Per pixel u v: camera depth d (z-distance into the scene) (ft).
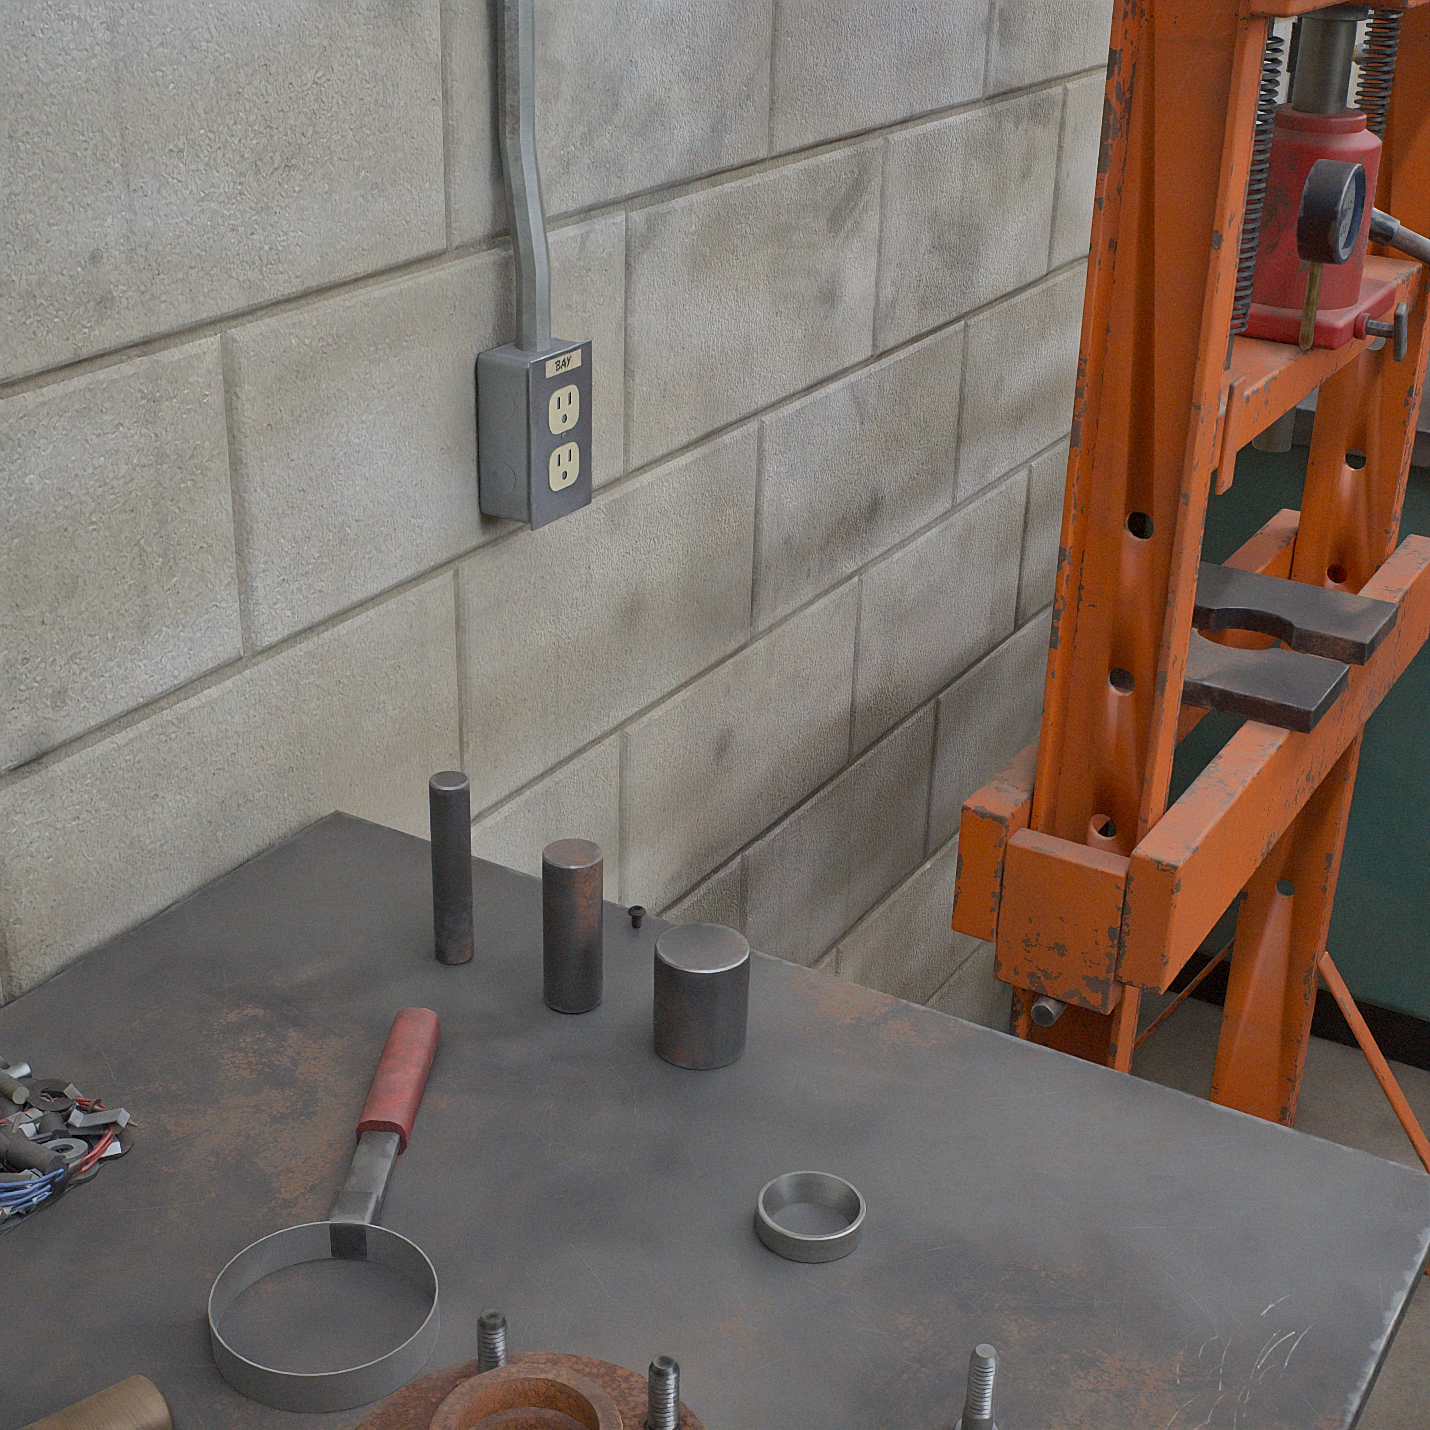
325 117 3.825
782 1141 3.317
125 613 3.692
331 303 3.978
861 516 6.294
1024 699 7.985
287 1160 3.237
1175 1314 2.968
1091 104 7.115
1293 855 7.196
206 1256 3.025
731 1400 2.791
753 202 5.271
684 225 5.011
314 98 3.787
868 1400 2.798
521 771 4.968
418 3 3.971
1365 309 5.396
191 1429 2.713
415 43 3.992
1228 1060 7.626
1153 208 4.500
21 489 3.415
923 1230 3.125
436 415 4.340
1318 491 6.690
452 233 4.255
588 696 5.153
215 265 3.672
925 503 6.693
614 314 4.834
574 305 4.683
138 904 3.908
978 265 6.600
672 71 4.803
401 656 4.445
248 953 3.784
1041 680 8.104
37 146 3.266
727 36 4.972
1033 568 7.720
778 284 5.489
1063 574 4.801
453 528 4.490
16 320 3.315
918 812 7.310
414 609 4.445
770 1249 3.076
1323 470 6.656
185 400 3.695
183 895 4.014
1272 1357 2.891
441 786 3.618
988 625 7.455
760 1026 3.614
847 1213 3.143
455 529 4.497
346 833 4.206
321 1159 3.242
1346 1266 3.071
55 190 3.319
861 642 6.527
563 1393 2.398
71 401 3.463
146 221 3.505
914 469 6.553
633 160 4.752
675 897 5.828
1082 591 4.919
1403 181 6.209
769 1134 3.333
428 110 4.075
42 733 3.586
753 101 5.150
